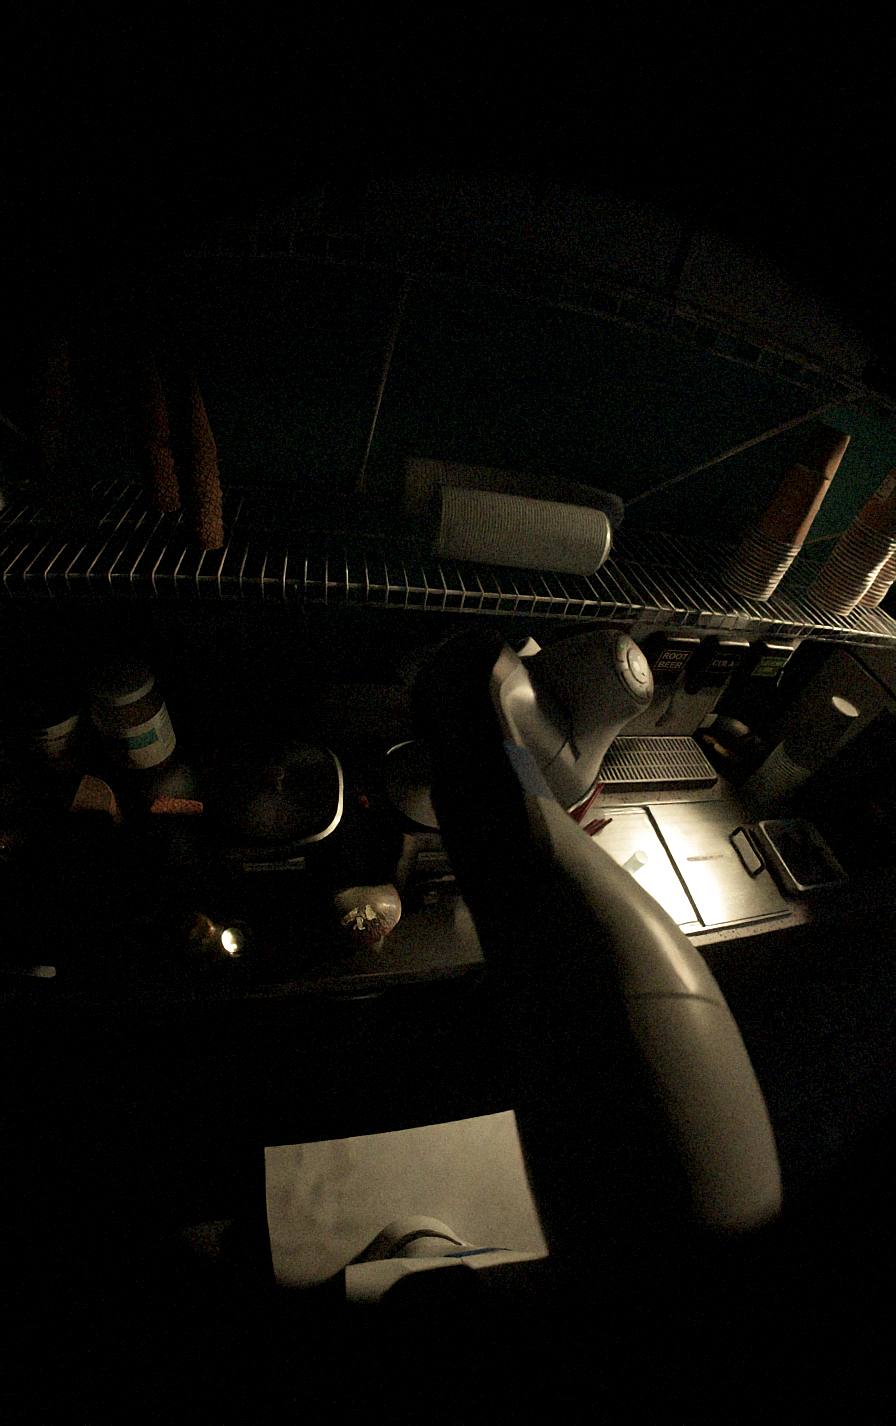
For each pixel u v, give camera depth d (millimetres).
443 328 663
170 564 848
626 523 951
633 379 754
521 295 349
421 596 995
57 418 474
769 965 1397
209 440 532
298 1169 668
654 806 1112
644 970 209
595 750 417
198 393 497
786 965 1480
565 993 211
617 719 418
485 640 386
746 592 828
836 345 431
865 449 891
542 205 329
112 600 872
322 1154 688
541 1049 202
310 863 727
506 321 668
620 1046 184
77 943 703
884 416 837
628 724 1187
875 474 938
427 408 743
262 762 741
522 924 238
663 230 351
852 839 1111
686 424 821
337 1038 1264
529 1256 401
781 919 976
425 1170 699
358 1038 1274
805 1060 1639
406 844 743
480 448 803
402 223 328
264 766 737
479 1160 720
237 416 699
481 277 620
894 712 974
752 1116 166
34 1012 1127
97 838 760
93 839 758
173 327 592
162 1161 1145
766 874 1037
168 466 625
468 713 332
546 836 249
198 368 640
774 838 1111
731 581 837
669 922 242
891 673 979
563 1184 162
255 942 768
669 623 767
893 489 726
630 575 884
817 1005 1798
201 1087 1298
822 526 1023
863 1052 1679
